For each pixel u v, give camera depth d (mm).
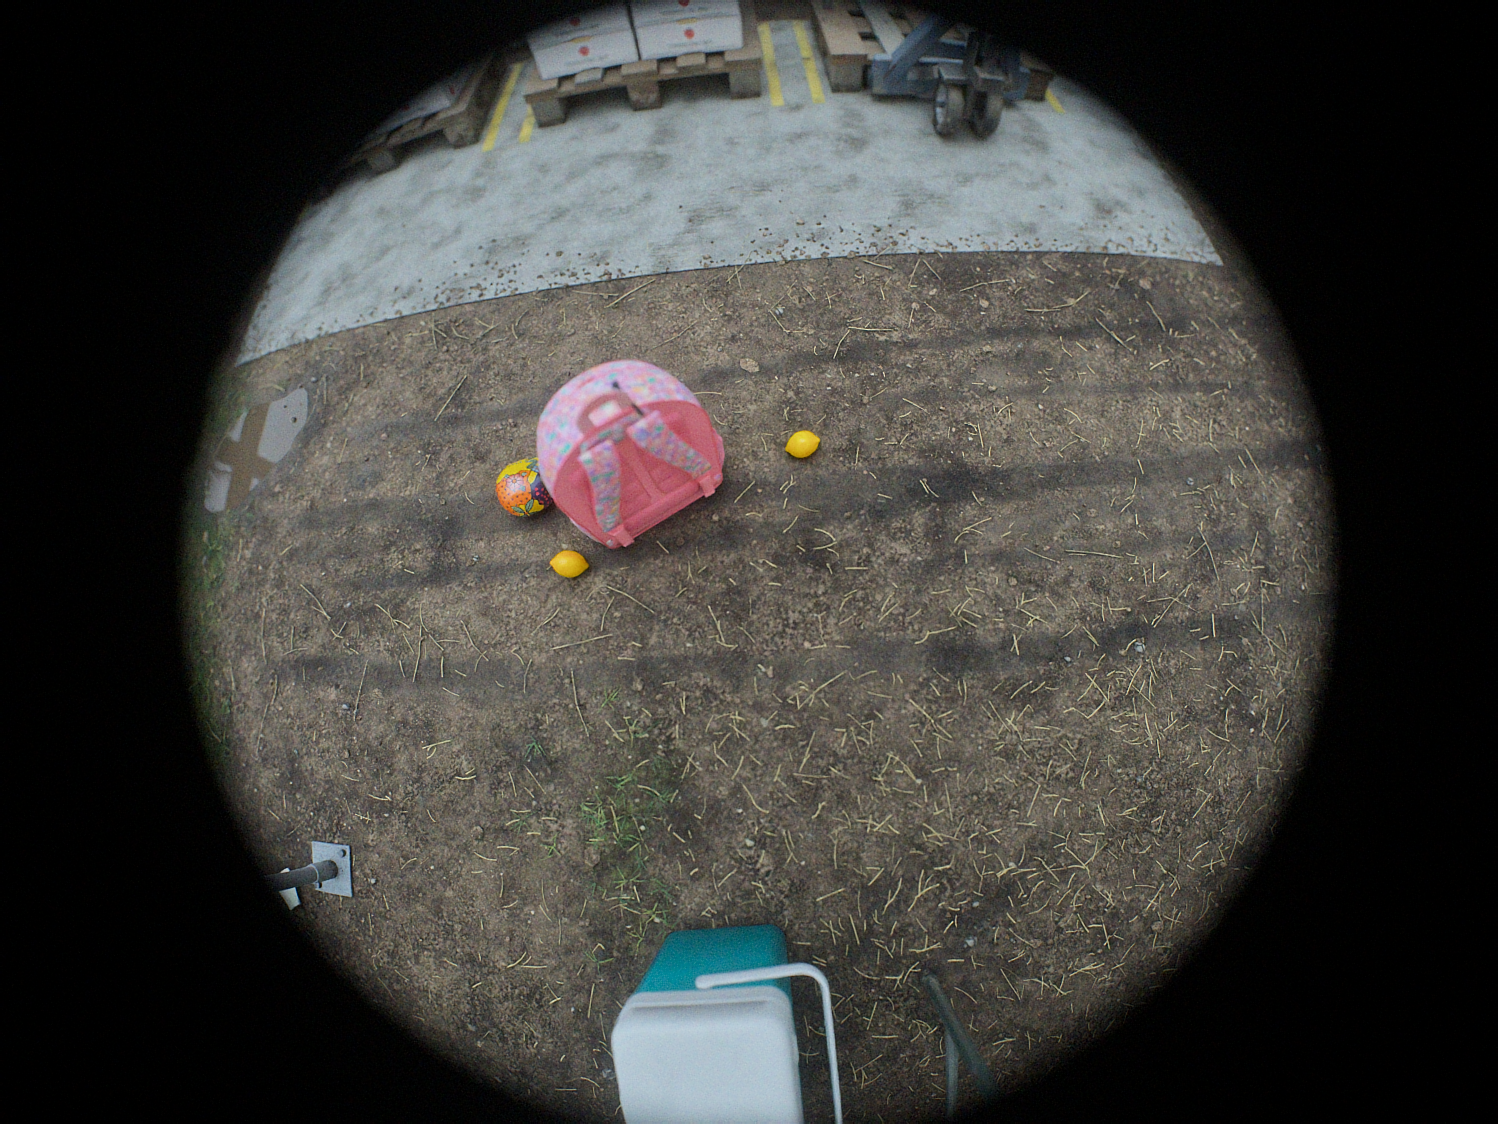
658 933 951
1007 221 1340
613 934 954
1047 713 1019
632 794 1021
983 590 1090
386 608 1145
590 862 986
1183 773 968
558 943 952
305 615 1151
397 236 1456
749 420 1217
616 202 1421
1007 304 1271
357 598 1155
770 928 923
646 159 1466
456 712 1078
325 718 1086
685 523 1160
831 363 1247
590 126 1531
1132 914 906
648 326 1301
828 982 915
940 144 1432
